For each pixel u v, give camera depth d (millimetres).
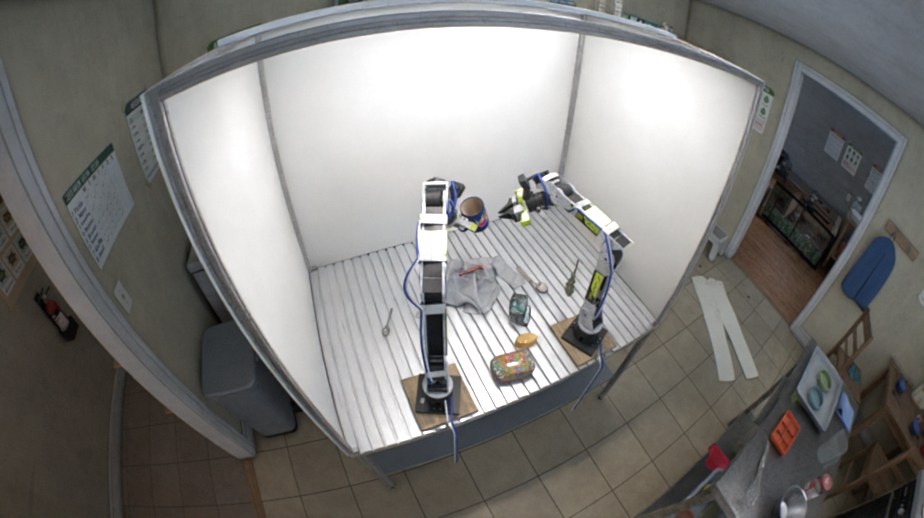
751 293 2481
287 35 254
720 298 2423
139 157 919
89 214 551
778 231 3294
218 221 446
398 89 1170
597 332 1219
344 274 1507
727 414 1679
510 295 1462
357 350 1236
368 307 1384
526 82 1358
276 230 943
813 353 940
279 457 1475
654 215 1266
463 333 1319
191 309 1328
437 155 1433
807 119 2936
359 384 1135
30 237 284
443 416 1059
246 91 701
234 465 1361
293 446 1543
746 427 1404
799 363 955
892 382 800
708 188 977
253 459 1424
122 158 772
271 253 812
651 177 1225
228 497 1199
